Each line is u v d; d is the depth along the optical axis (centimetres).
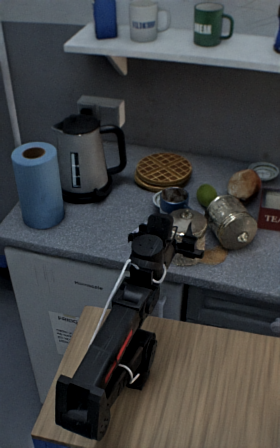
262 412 113.4
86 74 172.2
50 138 195.8
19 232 153.7
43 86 181.4
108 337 96.5
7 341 246.6
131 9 138.5
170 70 160.7
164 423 113.5
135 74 165.9
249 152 169.7
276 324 135.0
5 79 177.1
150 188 162.0
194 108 166.5
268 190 148.6
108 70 168.4
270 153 167.1
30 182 142.6
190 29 149.7
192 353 125.9
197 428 112.0
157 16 140.7
